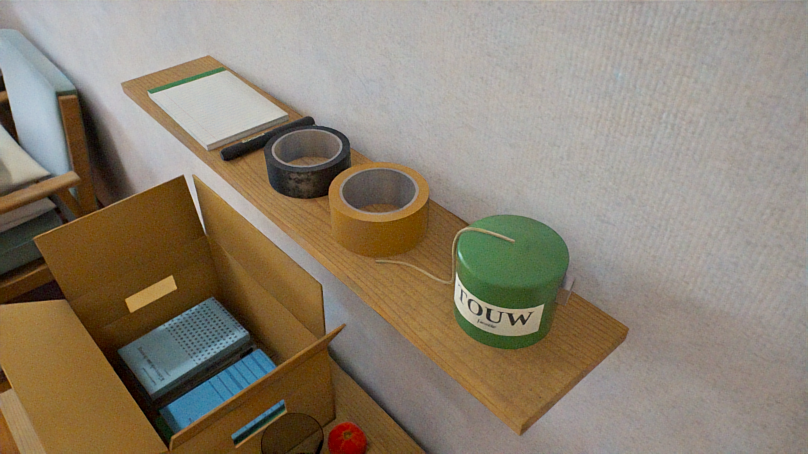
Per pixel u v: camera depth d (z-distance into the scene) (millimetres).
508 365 515
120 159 1878
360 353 1073
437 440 986
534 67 499
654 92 428
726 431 515
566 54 469
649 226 482
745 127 391
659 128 437
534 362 518
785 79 361
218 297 1211
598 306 566
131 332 1105
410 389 978
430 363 882
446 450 977
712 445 535
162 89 880
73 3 1489
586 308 564
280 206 685
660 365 539
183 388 1043
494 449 850
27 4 1906
